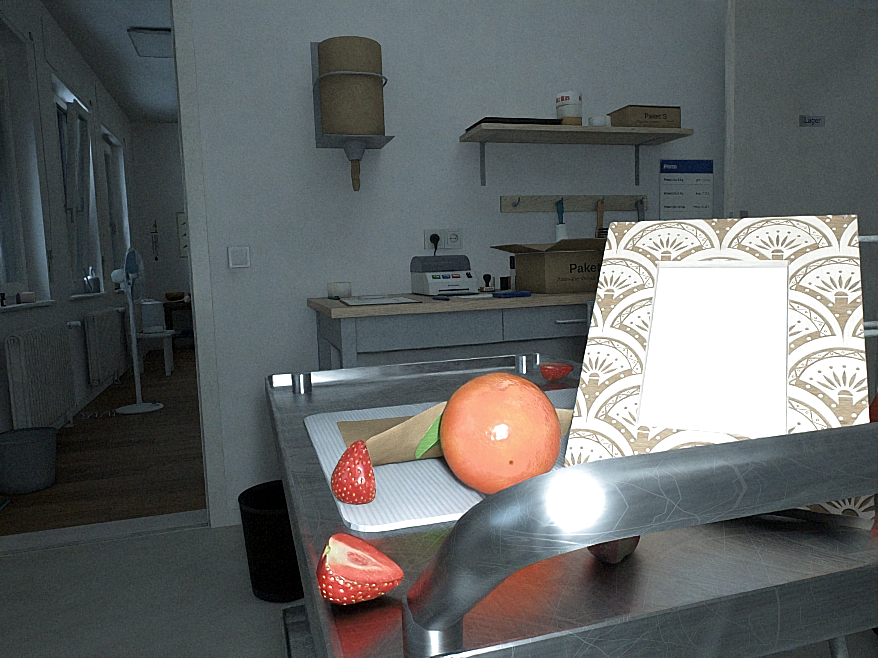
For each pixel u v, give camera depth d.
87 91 5.799
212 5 2.369
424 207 2.662
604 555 0.323
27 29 4.162
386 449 0.450
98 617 1.889
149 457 3.521
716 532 0.363
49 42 4.660
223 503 2.519
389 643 0.268
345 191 2.565
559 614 0.285
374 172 2.591
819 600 0.271
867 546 0.339
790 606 0.266
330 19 2.492
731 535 0.358
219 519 2.520
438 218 2.683
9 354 3.345
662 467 0.176
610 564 0.330
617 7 2.832
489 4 2.666
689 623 0.252
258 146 2.457
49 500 2.899
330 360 2.515
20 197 4.213
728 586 0.303
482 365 0.925
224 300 2.470
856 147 3.045
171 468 3.310
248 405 2.529
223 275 2.461
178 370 6.637
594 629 0.240
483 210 2.736
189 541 2.399
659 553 0.340
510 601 0.297
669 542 0.352
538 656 0.234
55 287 4.448
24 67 4.157
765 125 2.888
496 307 2.000
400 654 0.260
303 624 0.866
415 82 2.607
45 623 1.867
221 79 2.400
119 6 4.694
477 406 0.396
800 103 2.932
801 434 0.196
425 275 2.354
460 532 0.186
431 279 2.335
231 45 2.399
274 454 2.574
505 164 2.746
